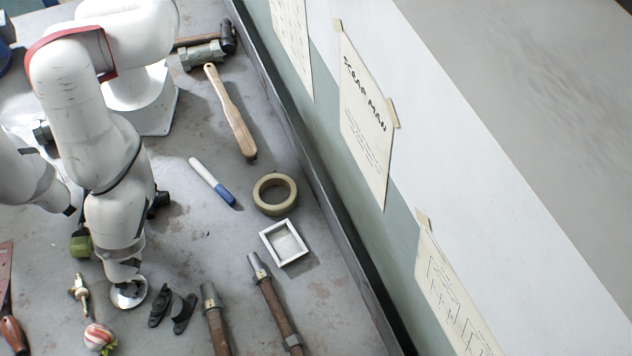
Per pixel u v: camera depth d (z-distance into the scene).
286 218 1.059
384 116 0.642
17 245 1.055
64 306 0.982
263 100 1.226
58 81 0.737
